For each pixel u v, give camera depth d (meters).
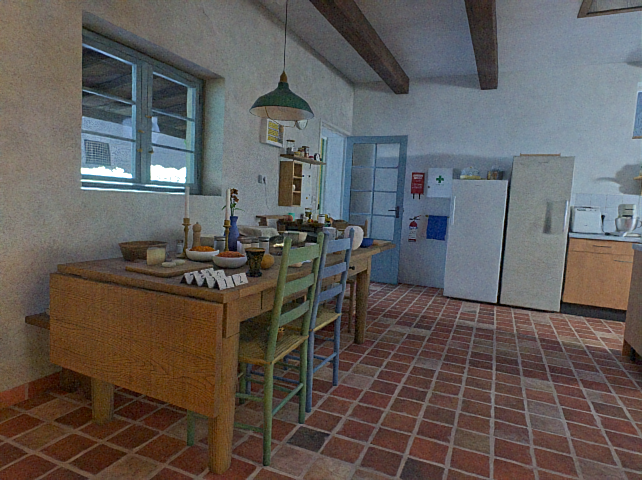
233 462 1.654
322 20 3.885
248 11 3.453
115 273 1.616
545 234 4.359
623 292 4.155
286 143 4.230
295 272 1.856
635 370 2.894
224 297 1.375
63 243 2.165
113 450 1.690
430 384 2.485
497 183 4.528
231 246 2.326
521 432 1.996
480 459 1.762
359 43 3.896
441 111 5.372
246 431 1.881
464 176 4.789
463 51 4.460
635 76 4.490
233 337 1.548
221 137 3.301
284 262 1.550
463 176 4.801
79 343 1.655
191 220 3.039
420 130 5.501
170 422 1.919
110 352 1.578
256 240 2.234
